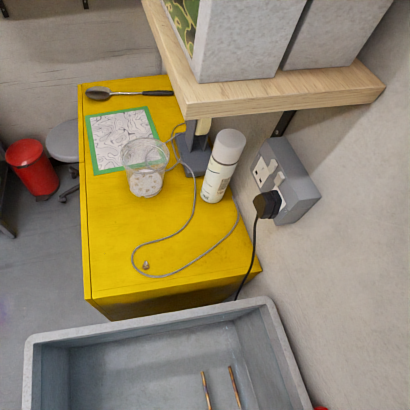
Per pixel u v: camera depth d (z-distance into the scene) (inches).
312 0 8.30
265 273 23.23
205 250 24.50
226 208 26.80
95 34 47.11
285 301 20.49
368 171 11.65
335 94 10.10
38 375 19.14
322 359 16.78
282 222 17.34
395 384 11.65
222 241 24.94
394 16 9.41
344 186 13.16
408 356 10.88
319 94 9.99
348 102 10.58
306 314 17.95
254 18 8.13
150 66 54.42
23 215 68.38
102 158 30.36
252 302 20.51
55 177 69.72
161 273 23.43
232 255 24.22
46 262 61.75
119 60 52.22
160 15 13.20
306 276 17.40
